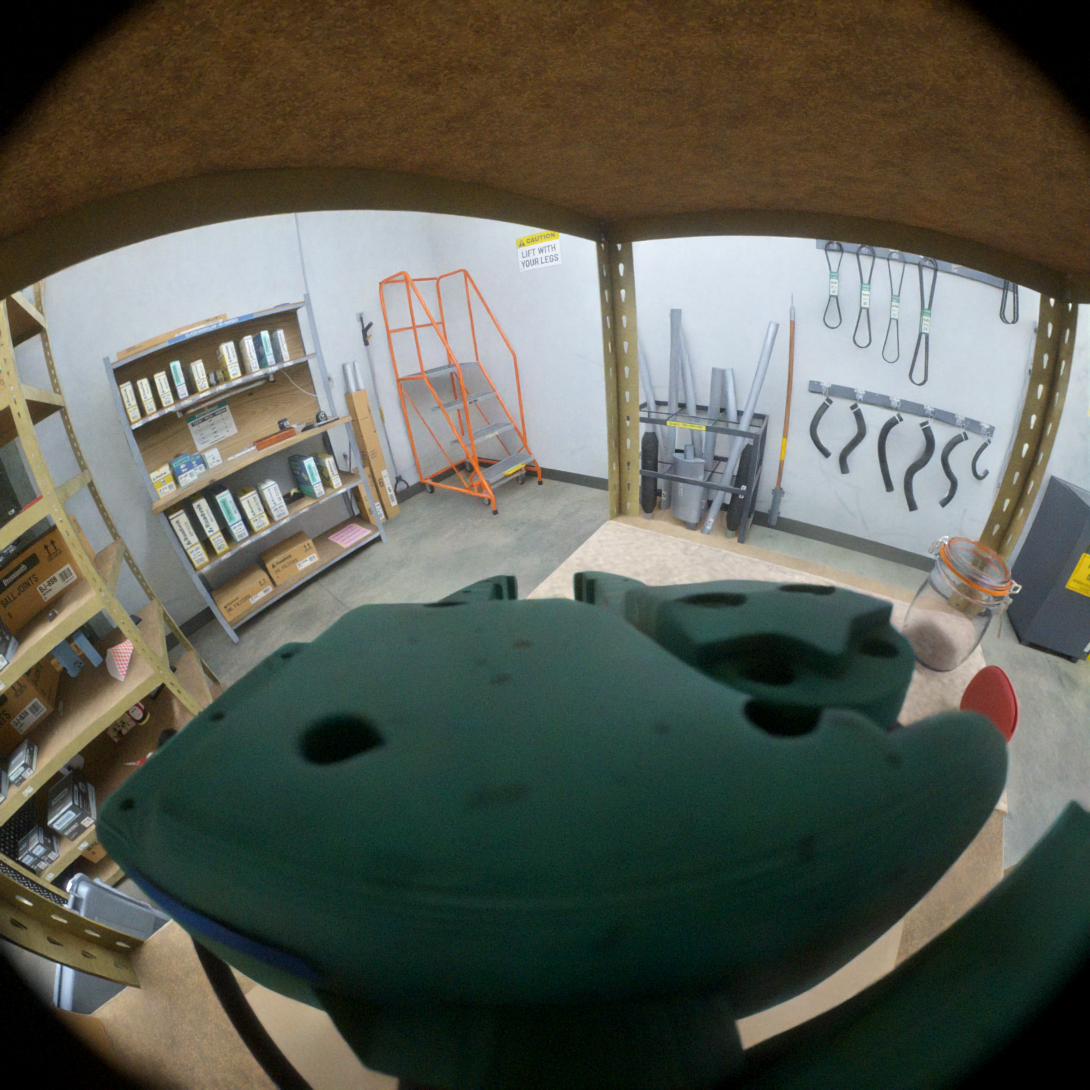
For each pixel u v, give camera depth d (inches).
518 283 90.27
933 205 5.43
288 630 69.65
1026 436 8.36
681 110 4.97
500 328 96.71
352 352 89.64
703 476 75.70
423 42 2.42
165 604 62.31
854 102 2.74
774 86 3.23
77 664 26.52
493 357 108.82
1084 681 23.79
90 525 43.86
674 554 20.99
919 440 53.55
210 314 55.30
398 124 4.84
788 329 60.82
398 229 85.00
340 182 6.28
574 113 5.42
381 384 100.55
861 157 4.78
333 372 87.12
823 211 9.88
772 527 84.68
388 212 79.98
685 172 8.81
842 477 68.40
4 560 21.57
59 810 14.00
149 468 54.04
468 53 2.93
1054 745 20.69
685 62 3.15
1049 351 5.86
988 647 41.60
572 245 76.38
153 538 57.94
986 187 2.81
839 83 2.38
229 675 58.34
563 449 111.94
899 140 3.25
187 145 2.40
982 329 34.45
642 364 80.13
